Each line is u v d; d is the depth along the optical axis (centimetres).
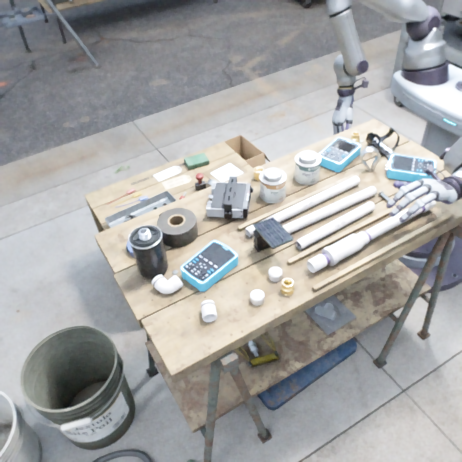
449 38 265.4
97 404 138.6
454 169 117.3
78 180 271.2
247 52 380.8
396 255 116.4
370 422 160.5
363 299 164.2
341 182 133.9
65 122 319.7
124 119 317.5
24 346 191.5
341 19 144.5
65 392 168.0
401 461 151.0
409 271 171.9
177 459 155.9
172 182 188.5
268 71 354.5
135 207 175.7
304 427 160.7
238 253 118.2
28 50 407.9
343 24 145.4
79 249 229.3
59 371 161.5
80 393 174.7
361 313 160.1
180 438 160.8
